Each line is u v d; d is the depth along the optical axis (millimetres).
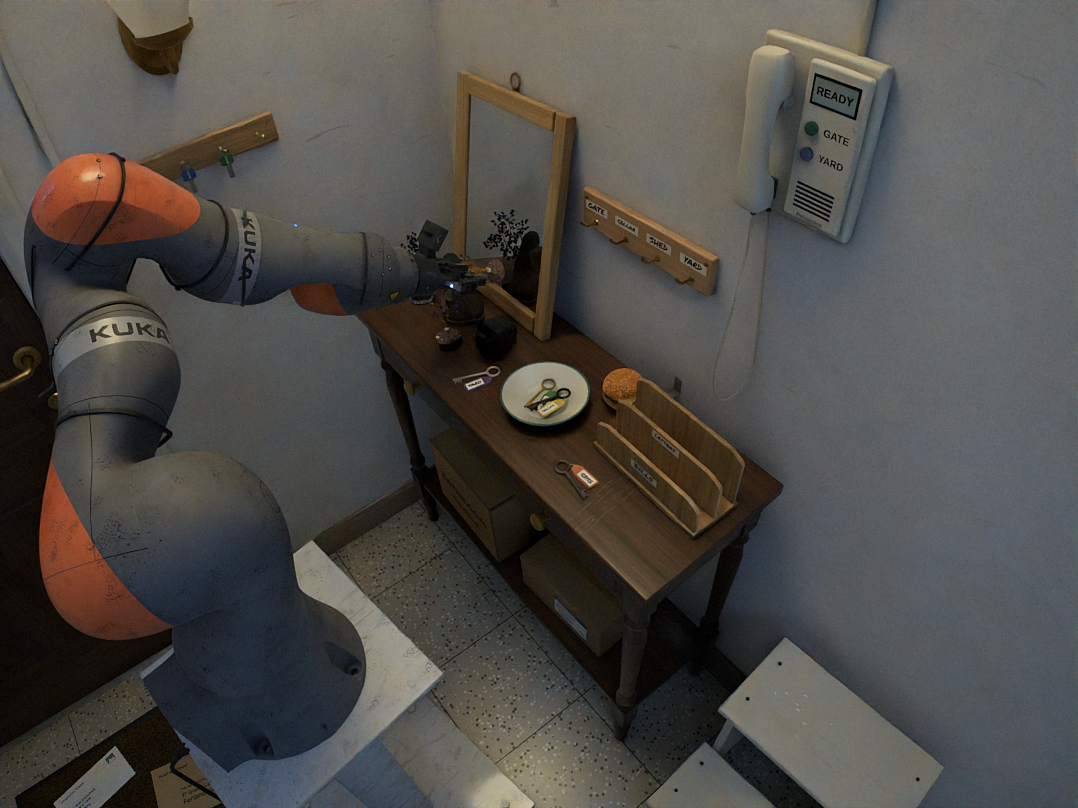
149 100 1088
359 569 2022
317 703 843
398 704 901
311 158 1346
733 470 1045
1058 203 586
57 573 590
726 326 1014
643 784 1557
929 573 969
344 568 2026
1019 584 833
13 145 984
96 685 1751
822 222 802
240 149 1228
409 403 1935
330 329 1620
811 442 1057
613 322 1355
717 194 965
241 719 807
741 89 836
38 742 1658
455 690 1750
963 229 687
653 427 1101
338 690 871
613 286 1294
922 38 617
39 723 1683
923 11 601
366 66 1305
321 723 857
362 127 1378
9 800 1543
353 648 926
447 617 1899
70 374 662
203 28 1076
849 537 1085
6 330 1137
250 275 906
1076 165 554
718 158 928
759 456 1183
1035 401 706
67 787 1570
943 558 932
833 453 1027
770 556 1301
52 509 609
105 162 729
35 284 753
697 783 1325
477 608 1914
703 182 975
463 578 1984
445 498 1932
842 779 1098
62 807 1531
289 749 843
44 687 1631
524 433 1241
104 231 735
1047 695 864
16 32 896
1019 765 968
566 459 1194
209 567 621
